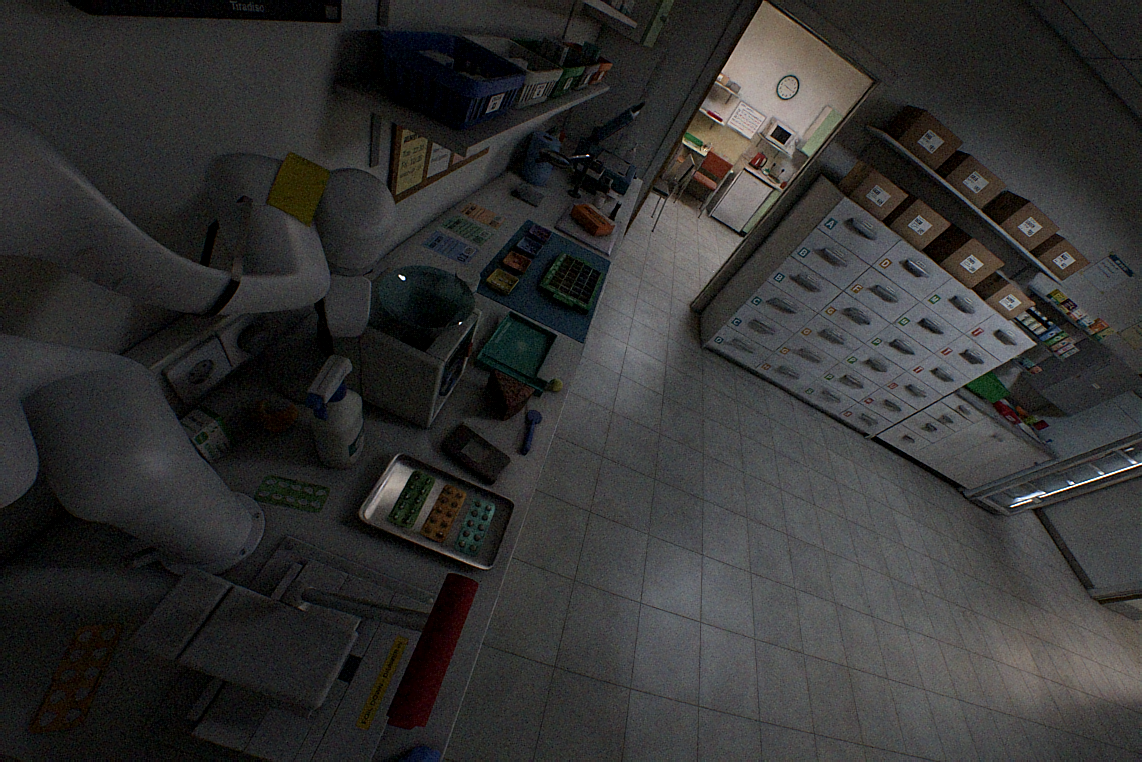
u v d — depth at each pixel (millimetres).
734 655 1602
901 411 3092
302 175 304
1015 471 3289
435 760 434
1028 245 2225
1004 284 2321
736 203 5442
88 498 263
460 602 264
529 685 1232
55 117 277
